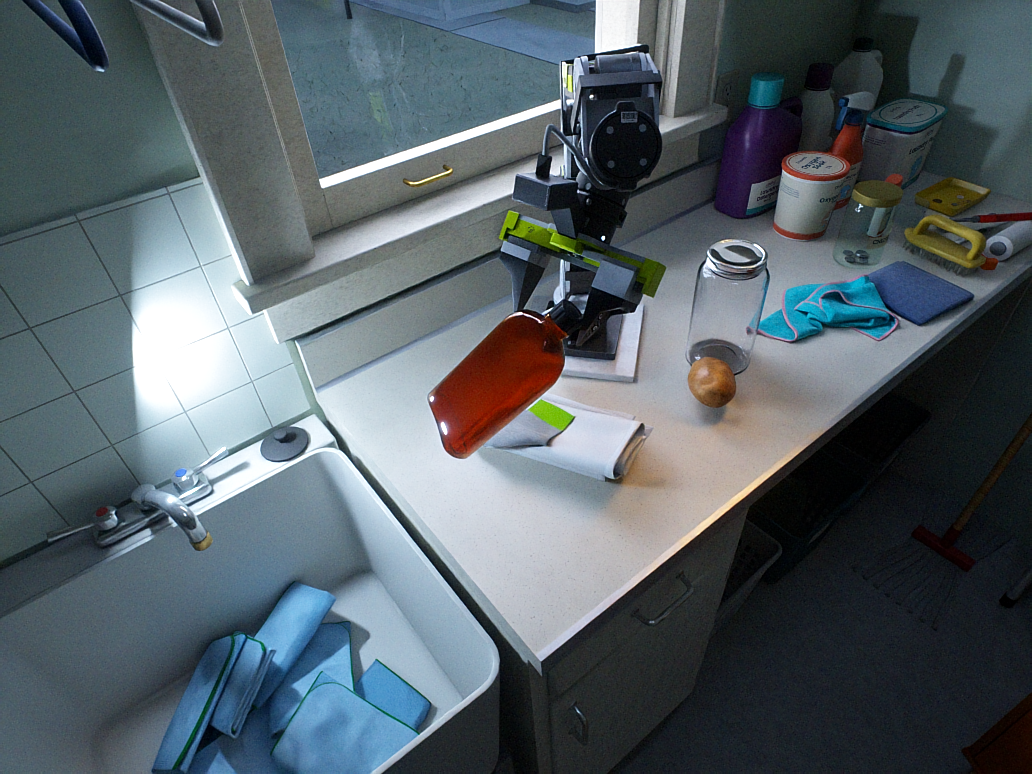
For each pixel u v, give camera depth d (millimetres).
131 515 975
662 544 848
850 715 1530
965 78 1458
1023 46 1352
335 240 1020
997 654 1617
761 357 1116
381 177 1052
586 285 1050
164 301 893
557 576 821
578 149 618
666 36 1242
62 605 930
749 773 1452
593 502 905
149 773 1022
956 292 1196
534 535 870
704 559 1006
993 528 1887
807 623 1704
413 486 945
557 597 800
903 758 1457
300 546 1161
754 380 1073
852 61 1503
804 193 1319
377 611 1208
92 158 763
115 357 891
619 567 826
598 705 1055
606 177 565
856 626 1691
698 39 1255
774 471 927
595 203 621
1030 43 1341
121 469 981
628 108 553
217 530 1034
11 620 893
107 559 944
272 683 1026
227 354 993
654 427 1006
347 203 1038
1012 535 1858
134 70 745
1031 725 1145
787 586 1786
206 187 844
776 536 1628
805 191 1315
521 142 1192
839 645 1656
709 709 1558
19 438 867
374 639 1167
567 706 957
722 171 1452
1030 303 1557
